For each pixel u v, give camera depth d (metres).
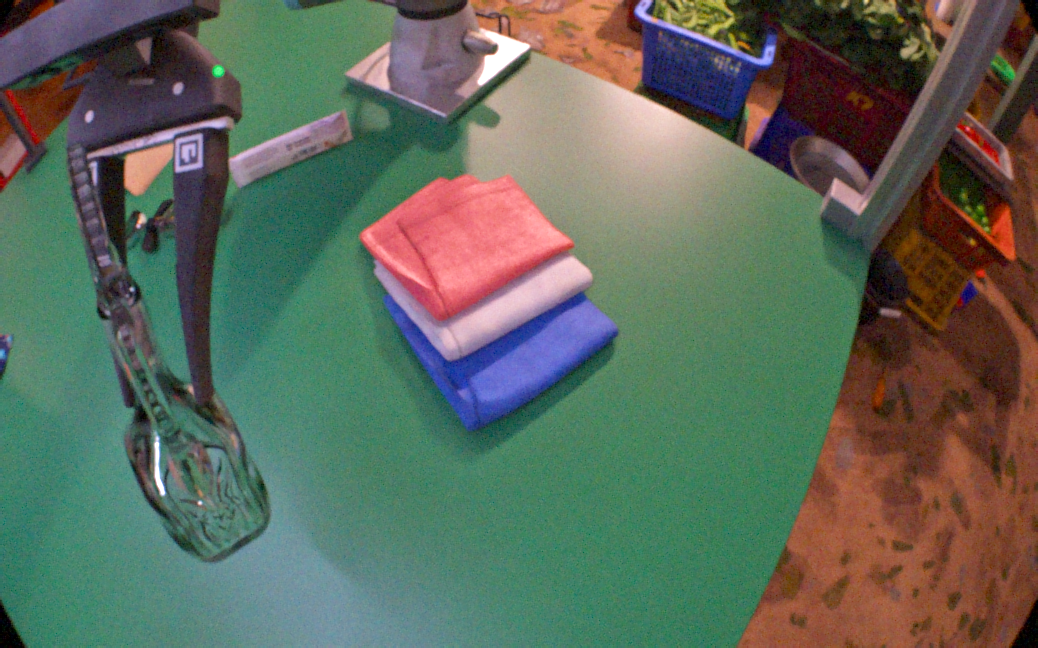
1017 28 3.247
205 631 0.312
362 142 0.569
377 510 0.375
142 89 0.184
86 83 0.190
